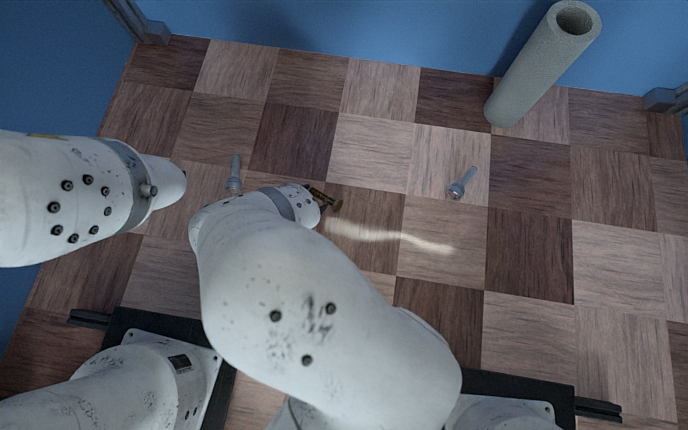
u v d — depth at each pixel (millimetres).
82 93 494
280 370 141
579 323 449
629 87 534
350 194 501
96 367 341
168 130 532
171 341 402
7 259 176
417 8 460
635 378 430
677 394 425
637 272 468
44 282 465
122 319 426
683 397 424
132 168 243
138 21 542
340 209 495
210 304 144
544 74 411
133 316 427
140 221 263
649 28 433
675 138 527
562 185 505
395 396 158
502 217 491
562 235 483
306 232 163
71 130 486
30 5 405
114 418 274
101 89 527
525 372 432
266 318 136
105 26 516
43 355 439
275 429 180
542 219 490
